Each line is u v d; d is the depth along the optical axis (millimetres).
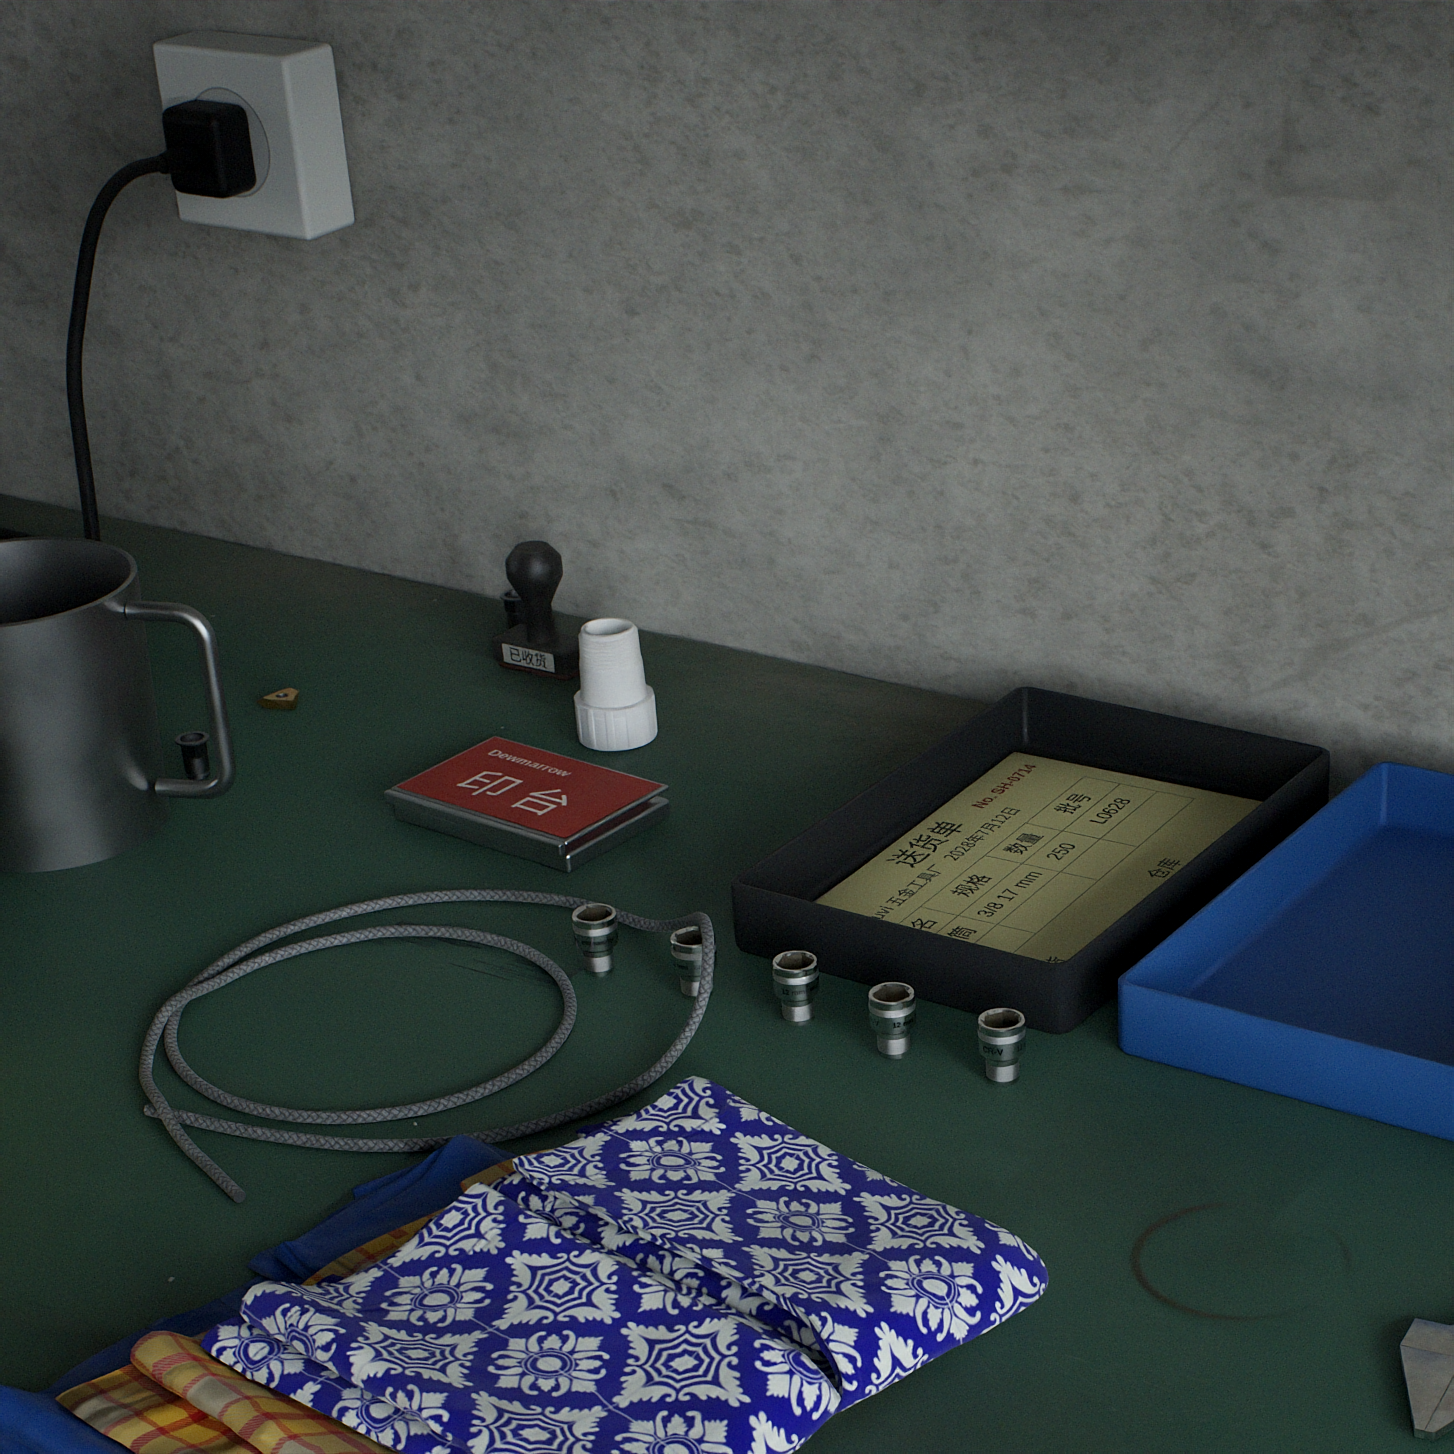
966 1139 1102
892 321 1368
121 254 1603
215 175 1456
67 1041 1189
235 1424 934
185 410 1630
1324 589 1313
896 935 1180
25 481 1724
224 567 1618
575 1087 1144
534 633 1470
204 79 1467
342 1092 1147
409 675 1484
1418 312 1233
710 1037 1172
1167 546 1345
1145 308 1298
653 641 1509
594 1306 962
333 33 1462
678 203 1401
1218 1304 1008
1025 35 1269
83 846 1317
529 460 1518
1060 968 1146
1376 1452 938
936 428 1382
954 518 1399
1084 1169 1081
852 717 1421
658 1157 1042
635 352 1453
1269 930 1221
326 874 1304
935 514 1403
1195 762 1336
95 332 1640
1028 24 1266
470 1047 1173
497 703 1451
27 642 1263
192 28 1507
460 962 1232
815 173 1354
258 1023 1195
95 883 1305
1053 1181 1076
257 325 1575
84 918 1278
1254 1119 1106
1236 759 1324
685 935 1194
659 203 1406
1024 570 1391
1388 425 1262
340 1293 979
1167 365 1304
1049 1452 944
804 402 1414
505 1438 901
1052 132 1283
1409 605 1295
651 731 1404
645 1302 962
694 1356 939
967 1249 999
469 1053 1169
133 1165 1109
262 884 1298
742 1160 1047
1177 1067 1137
